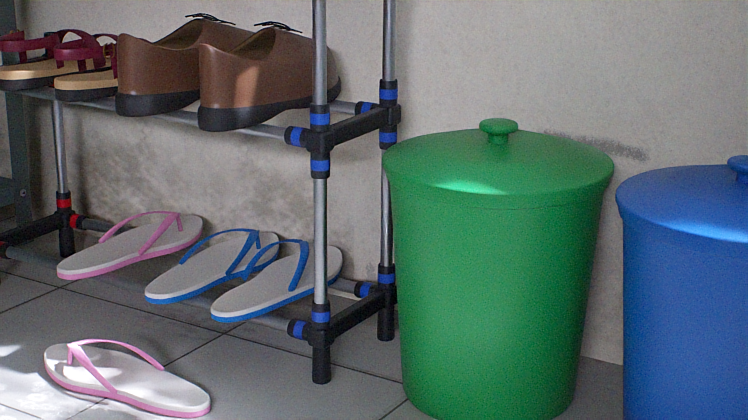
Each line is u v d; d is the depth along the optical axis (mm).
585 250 1362
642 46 1438
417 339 1402
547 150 1371
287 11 1691
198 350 1595
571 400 1452
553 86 1511
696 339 1207
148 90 1482
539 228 1307
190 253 1665
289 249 1800
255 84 1438
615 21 1448
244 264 1661
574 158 1360
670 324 1221
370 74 1647
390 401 1464
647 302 1241
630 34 1442
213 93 1409
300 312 1716
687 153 1444
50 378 1514
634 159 1481
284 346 1609
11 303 1738
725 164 1329
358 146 1688
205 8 1765
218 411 1436
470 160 1334
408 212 1355
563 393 1420
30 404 1449
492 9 1527
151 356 1576
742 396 1210
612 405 1459
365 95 1660
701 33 1398
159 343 1614
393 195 1388
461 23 1555
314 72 1389
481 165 1323
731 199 1207
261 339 1629
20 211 1948
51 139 2004
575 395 1482
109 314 1704
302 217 1772
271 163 1776
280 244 1807
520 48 1521
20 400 1459
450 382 1387
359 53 1647
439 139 1414
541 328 1357
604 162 1378
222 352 1590
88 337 1630
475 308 1341
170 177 1887
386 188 1563
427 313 1375
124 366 1520
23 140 1927
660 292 1220
